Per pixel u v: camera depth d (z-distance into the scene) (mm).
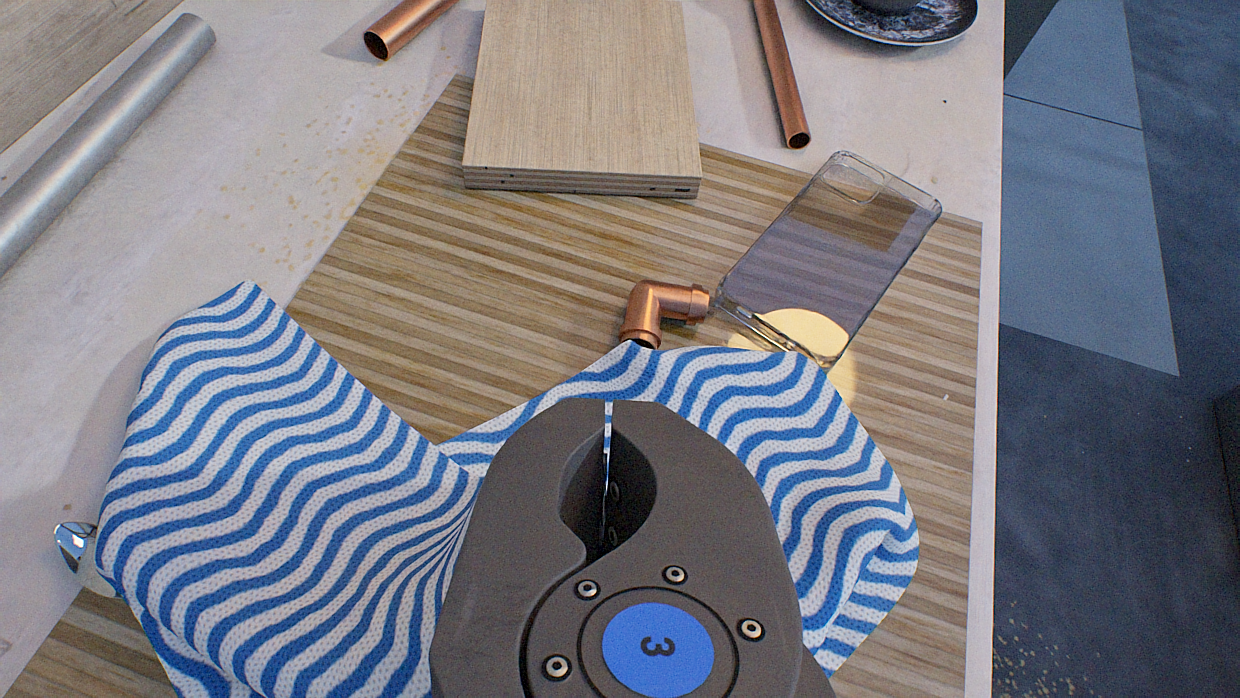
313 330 335
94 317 332
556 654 103
